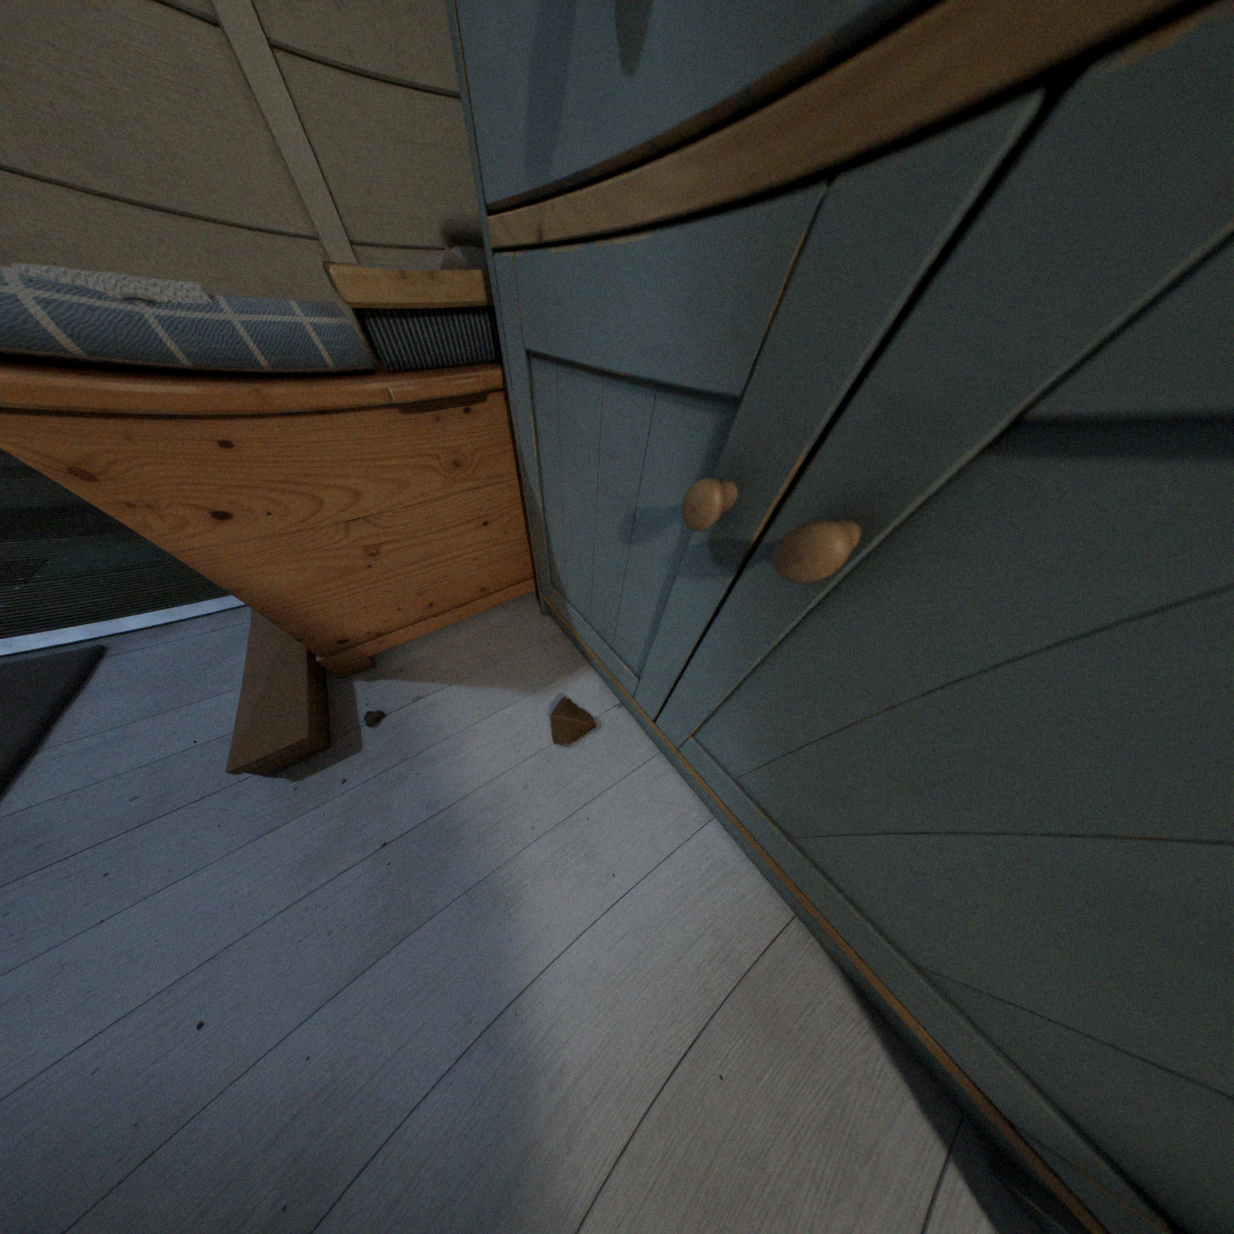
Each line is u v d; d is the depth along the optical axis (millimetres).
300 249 591
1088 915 174
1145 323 106
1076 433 118
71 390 326
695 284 182
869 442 146
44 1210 338
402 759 546
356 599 570
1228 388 103
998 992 229
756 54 146
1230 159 98
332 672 646
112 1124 354
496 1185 307
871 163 130
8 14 473
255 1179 324
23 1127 363
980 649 151
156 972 408
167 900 448
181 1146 340
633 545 329
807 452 166
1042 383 116
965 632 152
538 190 257
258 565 467
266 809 508
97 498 375
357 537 502
